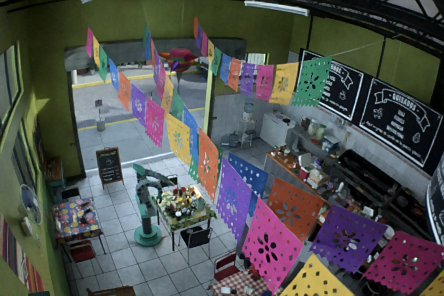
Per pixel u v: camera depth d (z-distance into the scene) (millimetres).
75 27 4203
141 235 4456
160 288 3693
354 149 6043
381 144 5291
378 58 4878
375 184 5041
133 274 3847
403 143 3422
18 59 3038
